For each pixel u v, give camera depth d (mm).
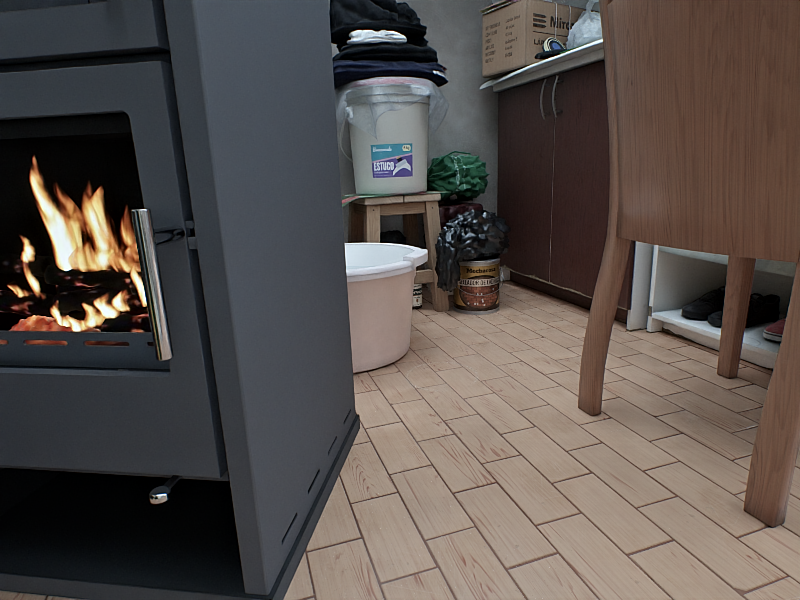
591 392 1036
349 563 682
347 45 1619
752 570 644
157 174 491
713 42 678
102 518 745
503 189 2141
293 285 679
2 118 507
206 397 546
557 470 869
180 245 506
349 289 1226
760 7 623
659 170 816
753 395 1112
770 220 686
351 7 1600
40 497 801
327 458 833
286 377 654
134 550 679
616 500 786
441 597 622
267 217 595
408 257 1288
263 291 584
